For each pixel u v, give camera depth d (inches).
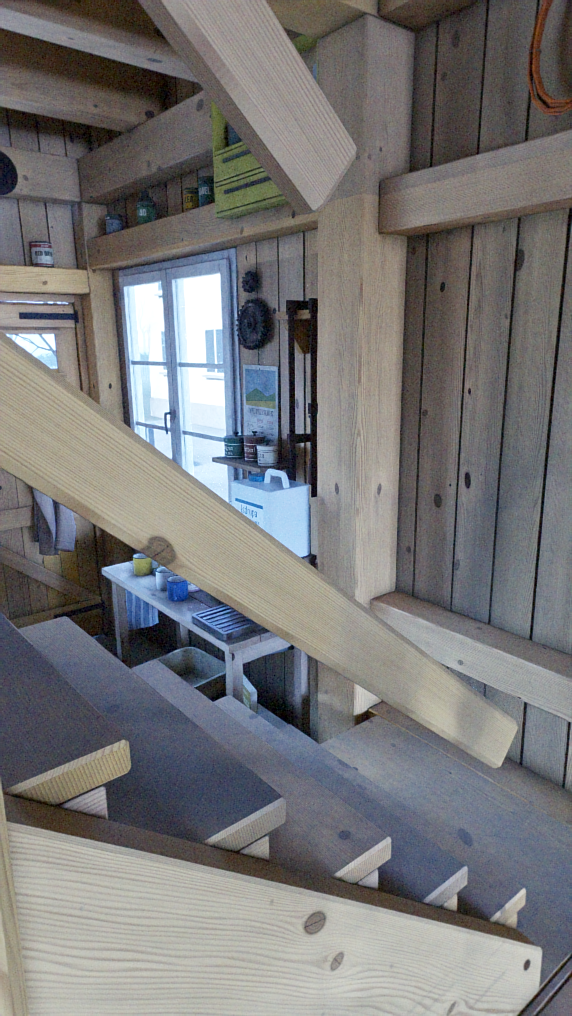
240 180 90.36
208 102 97.12
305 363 98.75
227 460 107.19
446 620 81.28
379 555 87.80
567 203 61.96
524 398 71.51
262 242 101.44
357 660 31.57
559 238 65.79
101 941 25.20
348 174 75.37
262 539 26.41
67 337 144.48
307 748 71.99
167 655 121.30
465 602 82.46
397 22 72.27
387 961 38.19
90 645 50.92
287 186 24.86
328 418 84.84
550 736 76.37
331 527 88.02
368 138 73.16
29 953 23.36
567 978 54.15
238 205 91.62
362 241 75.56
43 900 23.29
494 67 68.26
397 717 89.92
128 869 25.35
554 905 60.63
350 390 80.86
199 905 28.05
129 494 22.34
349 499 84.32
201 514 24.34
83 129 138.42
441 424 80.76
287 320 93.75
